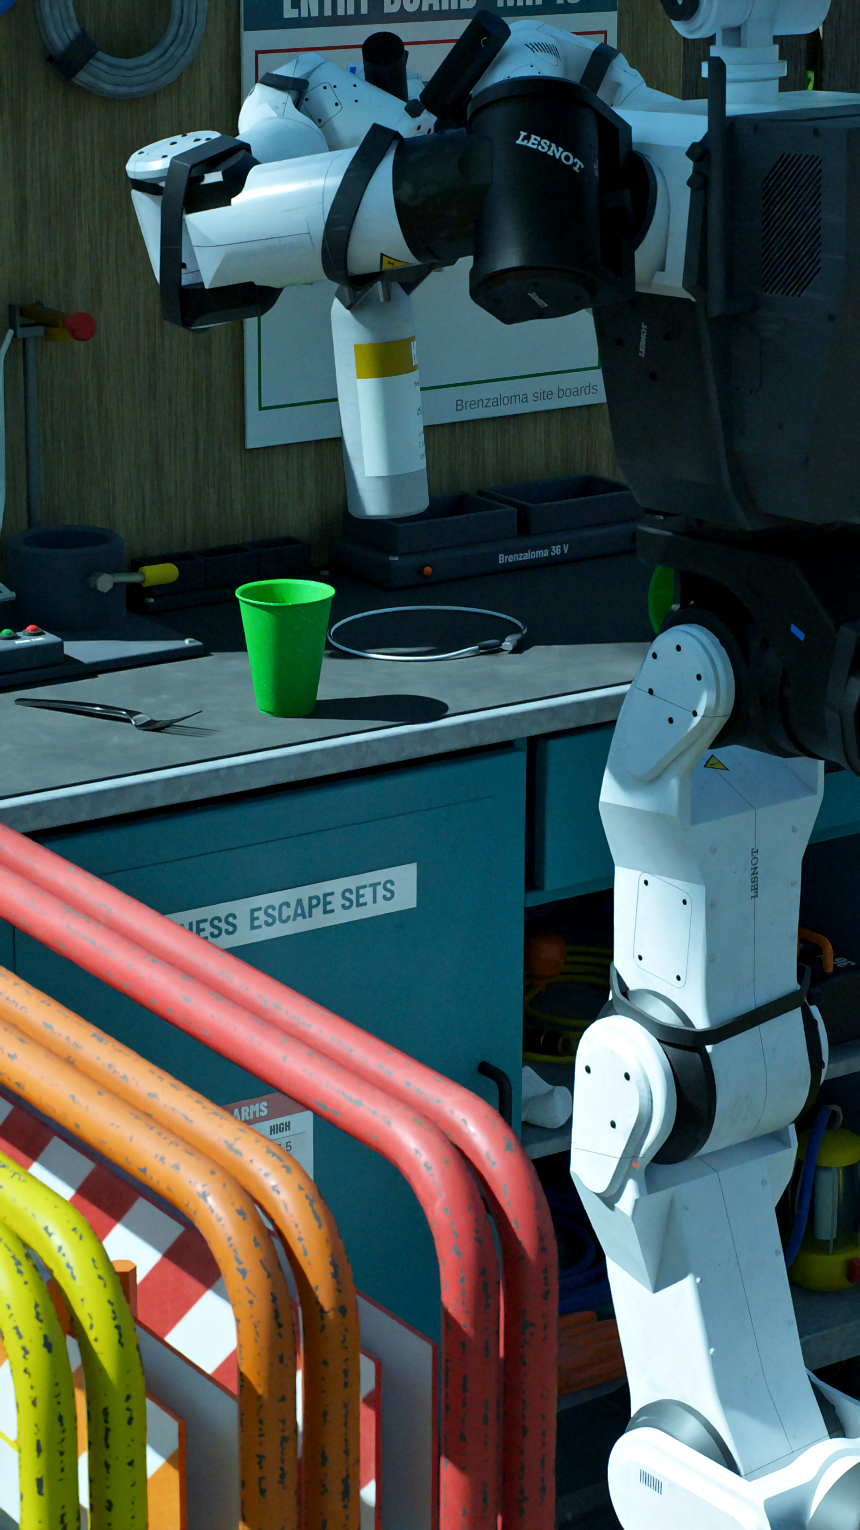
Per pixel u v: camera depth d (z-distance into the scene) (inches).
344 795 112.90
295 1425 61.33
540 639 124.54
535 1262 63.55
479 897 117.08
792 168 104.01
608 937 143.74
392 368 120.56
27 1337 58.19
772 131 94.46
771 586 99.75
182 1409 67.13
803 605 98.81
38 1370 58.13
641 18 137.01
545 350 138.17
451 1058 118.17
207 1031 69.34
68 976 108.58
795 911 108.02
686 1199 109.46
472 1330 63.07
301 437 132.71
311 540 134.45
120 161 125.60
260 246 96.78
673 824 104.47
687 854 104.95
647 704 103.65
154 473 129.71
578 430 140.41
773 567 99.54
